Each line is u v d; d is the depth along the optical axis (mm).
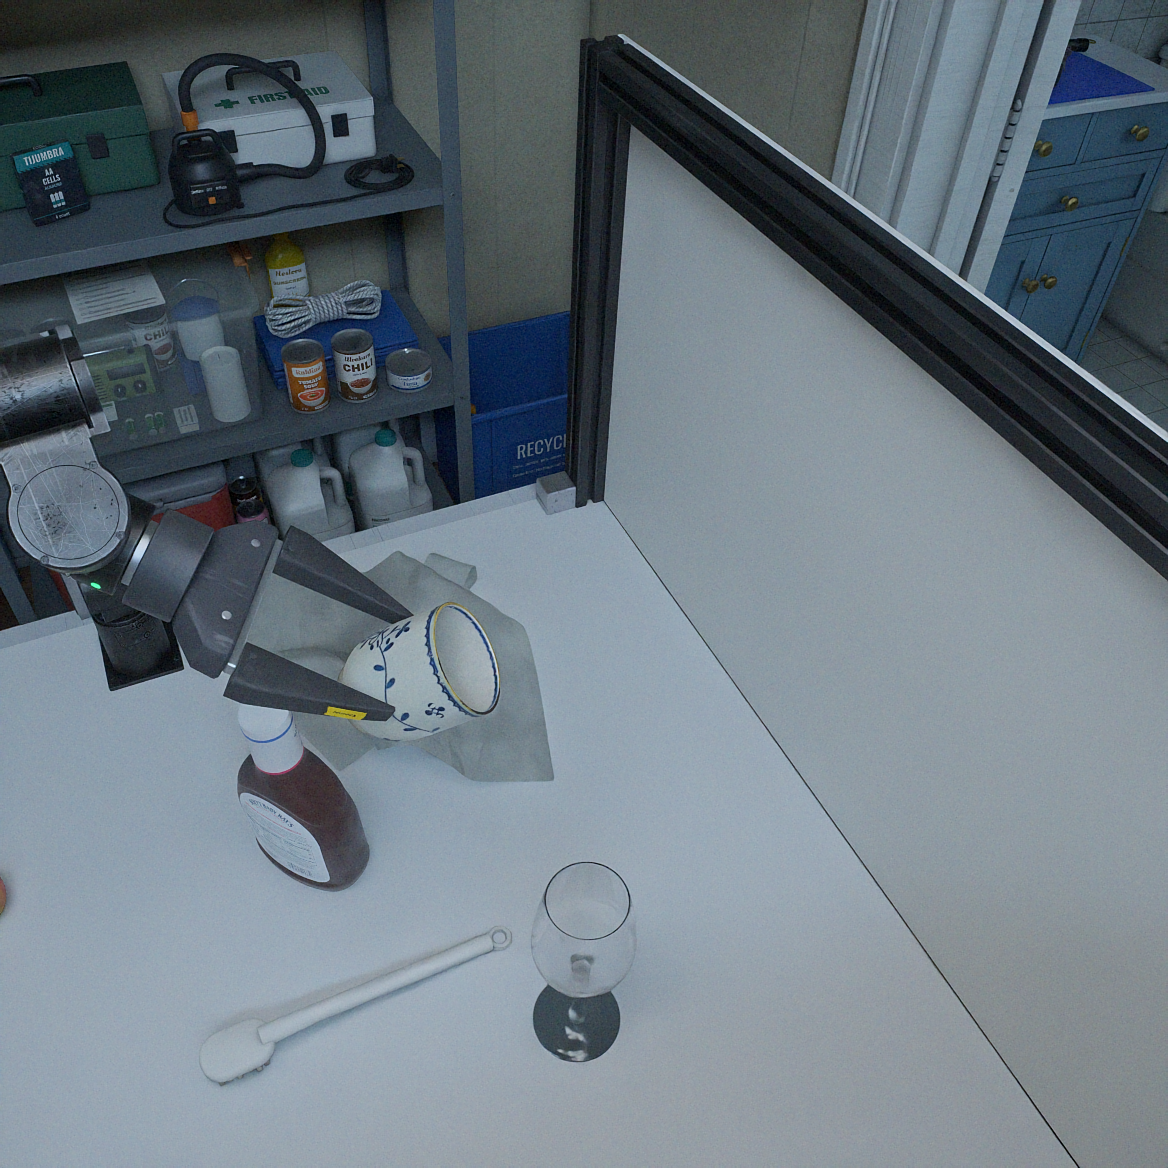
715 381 1000
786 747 1080
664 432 1134
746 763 1077
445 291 2289
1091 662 658
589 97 995
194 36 1742
